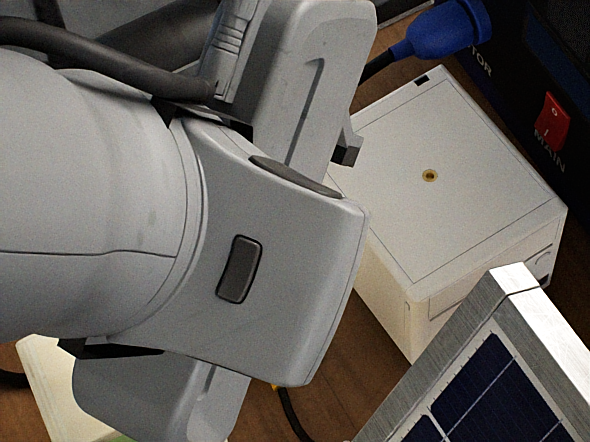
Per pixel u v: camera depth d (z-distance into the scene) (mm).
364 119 813
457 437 570
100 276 384
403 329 805
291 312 416
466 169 791
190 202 410
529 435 538
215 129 431
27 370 631
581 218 872
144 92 421
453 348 562
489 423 554
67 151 354
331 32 502
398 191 786
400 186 788
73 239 357
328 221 412
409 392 587
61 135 354
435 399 577
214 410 537
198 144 418
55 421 617
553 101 815
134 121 401
